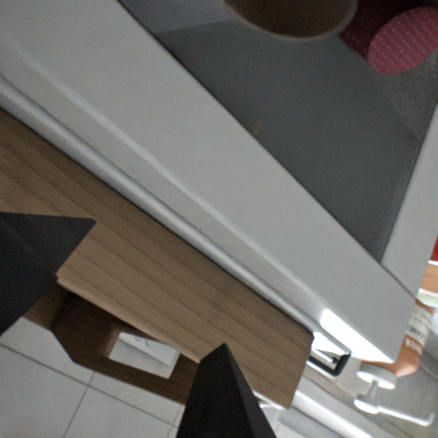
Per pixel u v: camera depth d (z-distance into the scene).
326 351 1.070
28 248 0.114
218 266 0.313
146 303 0.285
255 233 0.275
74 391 0.743
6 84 0.225
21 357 0.695
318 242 0.305
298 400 1.073
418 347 0.978
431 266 0.708
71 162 0.258
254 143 0.271
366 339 0.339
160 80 0.236
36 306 0.529
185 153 0.246
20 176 0.244
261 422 0.167
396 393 1.228
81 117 0.223
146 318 0.285
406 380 1.251
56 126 0.240
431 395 1.323
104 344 0.478
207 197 0.255
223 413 0.170
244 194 0.269
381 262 0.346
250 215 0.272
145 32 0.230
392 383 0.976
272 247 0.282
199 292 0.305
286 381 0.348
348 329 0.333
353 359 1.124
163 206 0.276
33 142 0.247
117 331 0.481
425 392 1.305
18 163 0.244
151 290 0.287
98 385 0.765
